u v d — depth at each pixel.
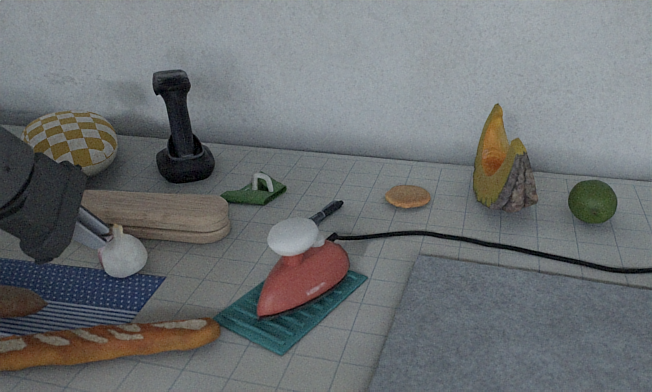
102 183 1.010
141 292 0.731
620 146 0.999
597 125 0.994
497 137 0.920
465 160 1.083
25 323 0.682
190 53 1.131
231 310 0.690
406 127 1.084
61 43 1.197
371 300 0.708
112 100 1.226
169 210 0.825
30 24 1.196
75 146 0.971
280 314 0.668
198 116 1.189
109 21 1.146
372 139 1.112
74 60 1.207
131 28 1.140
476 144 1.064
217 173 1.037
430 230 0.850
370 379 0.594
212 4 1.076
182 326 0.635
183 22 1.107
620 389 0.559
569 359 0.596
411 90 1.051
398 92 1.058
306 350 0.633
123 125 1.247
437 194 0.949
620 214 0.879
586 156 1.022
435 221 0.872
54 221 0.640
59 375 0.607
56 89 1.251
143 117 1.225
